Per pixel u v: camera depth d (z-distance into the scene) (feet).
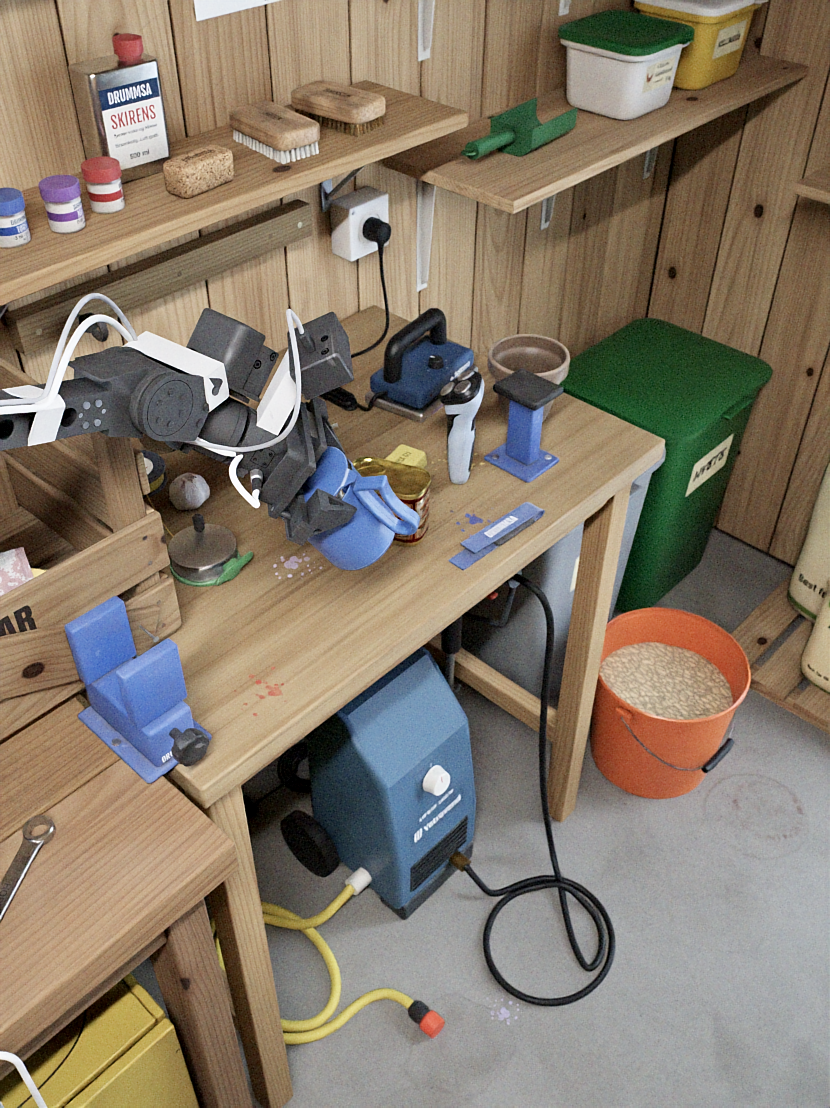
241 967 4.338
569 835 6.600
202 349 2.977
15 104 3.851
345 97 4.460
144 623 3.620
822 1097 5.421
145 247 3.761
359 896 6.274
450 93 5.514
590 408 5.028
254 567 4.159
